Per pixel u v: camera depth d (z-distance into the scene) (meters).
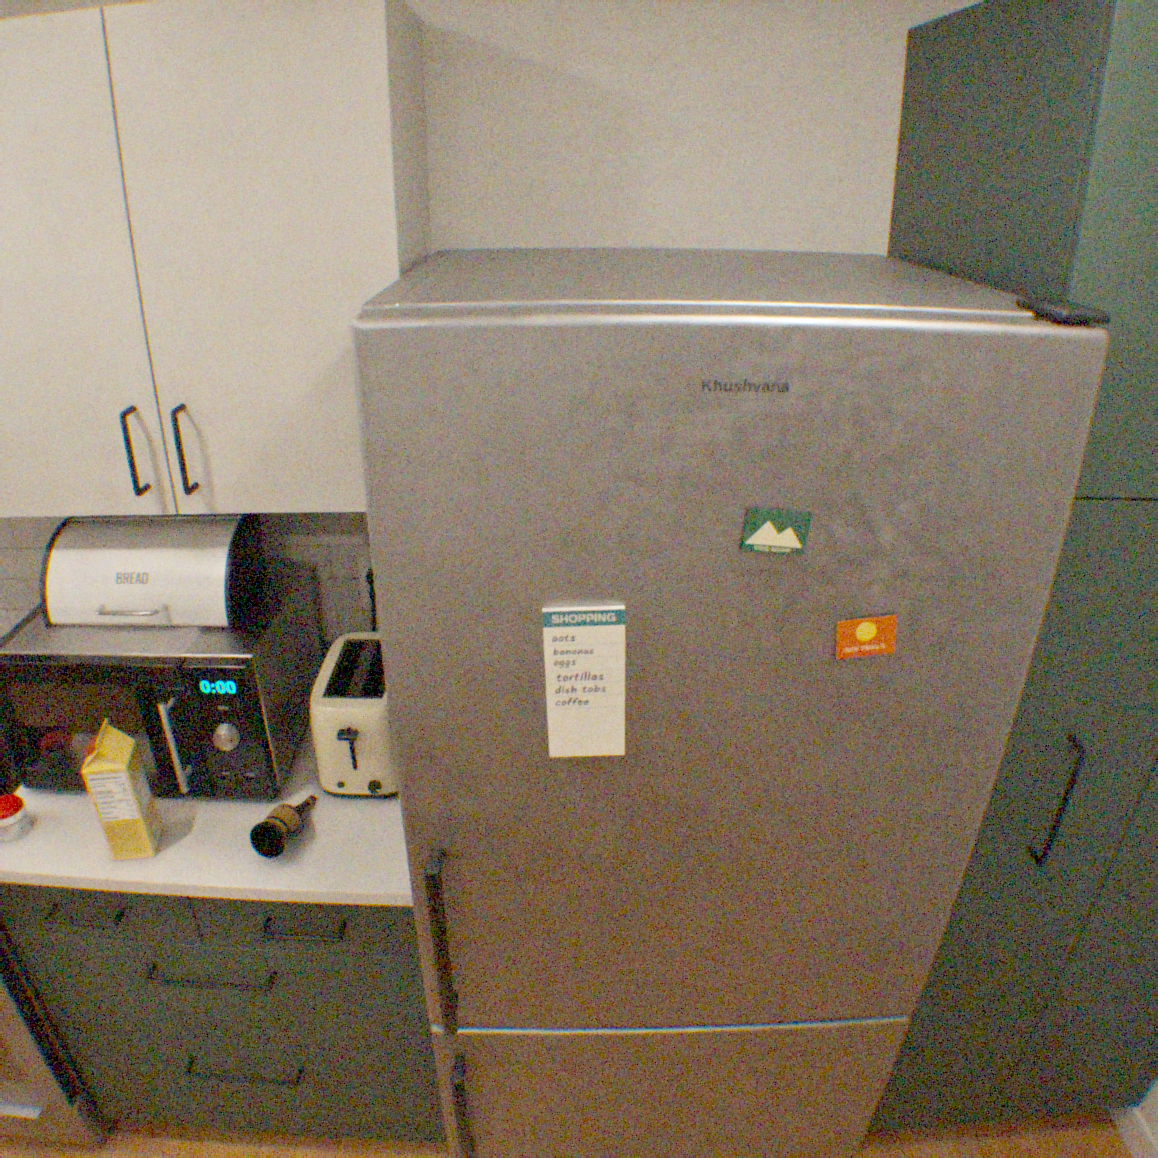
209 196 1.116
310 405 1.248
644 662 0.966
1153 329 0.912
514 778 1.041
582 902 1.135
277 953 1.385
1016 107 0.977
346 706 1.386
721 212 1.425
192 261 1.155
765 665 0.966
